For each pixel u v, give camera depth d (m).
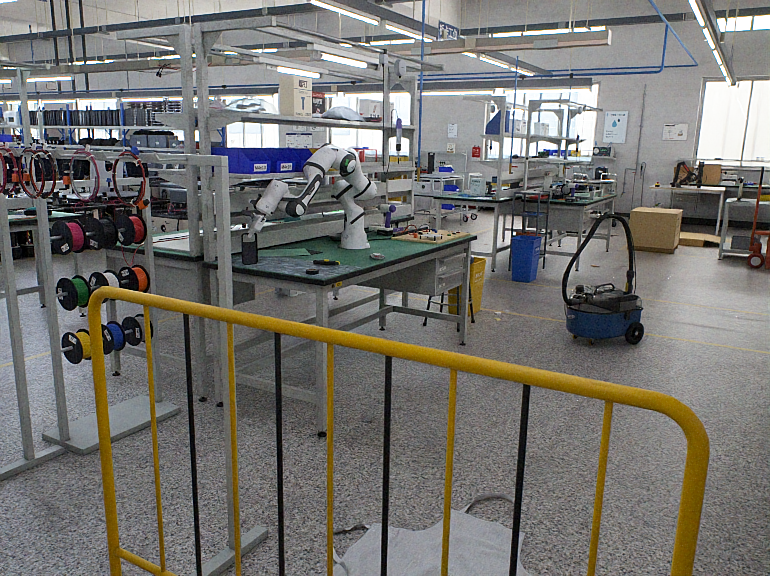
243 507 2.441
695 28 11.560
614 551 2.224
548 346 4.502
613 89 12.435
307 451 2.895
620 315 4.473
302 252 3.487
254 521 2.353
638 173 12.489
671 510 2.485
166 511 2.404
